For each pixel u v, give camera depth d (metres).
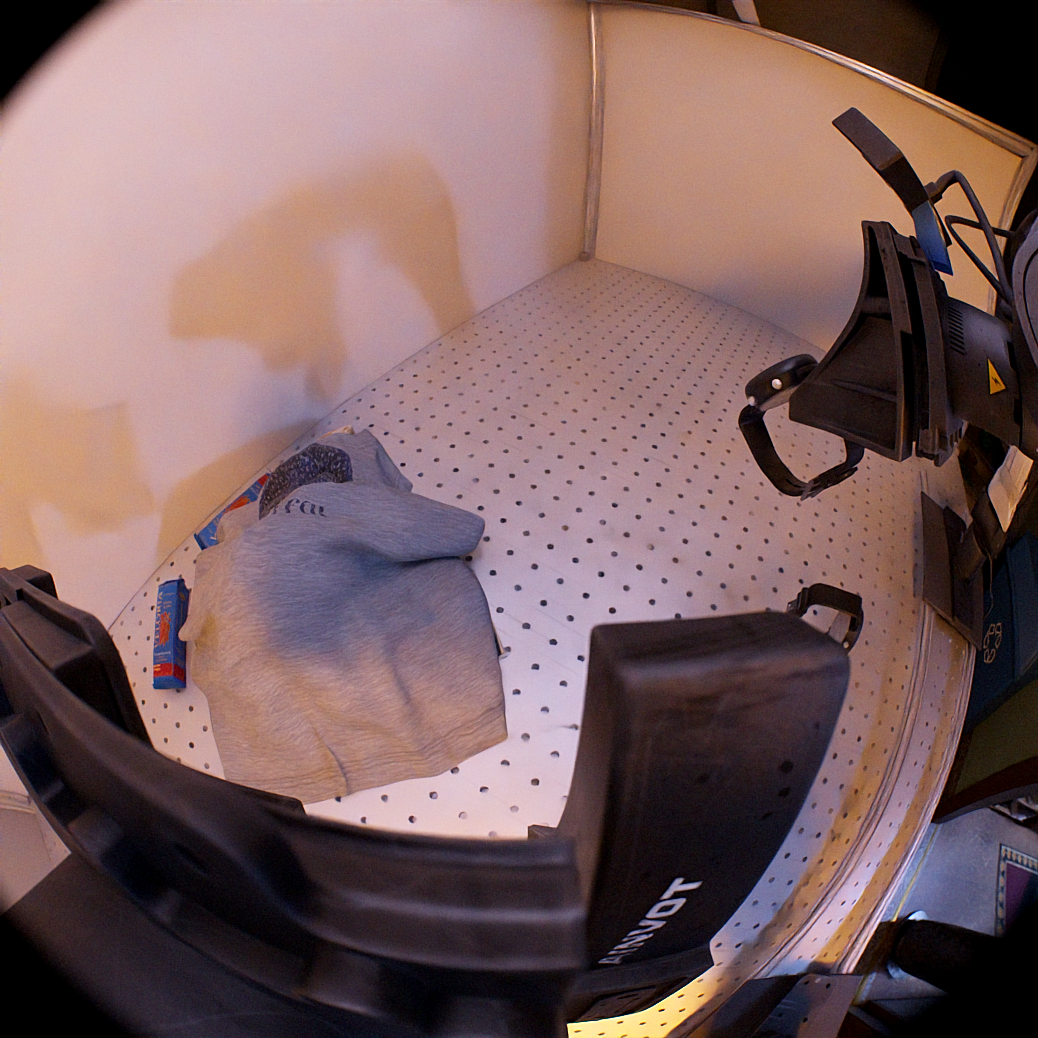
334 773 0.277
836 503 0.455
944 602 0.326
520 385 0.572
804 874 0.200
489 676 0.326
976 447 1.373
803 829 0.236
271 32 0.096
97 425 0.265
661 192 0.687
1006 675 0.397
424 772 0.290
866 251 0.110
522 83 0.443
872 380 0.145
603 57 0.475
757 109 0.409
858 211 0.440
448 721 0.312
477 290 0.663
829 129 0.324
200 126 0.166
